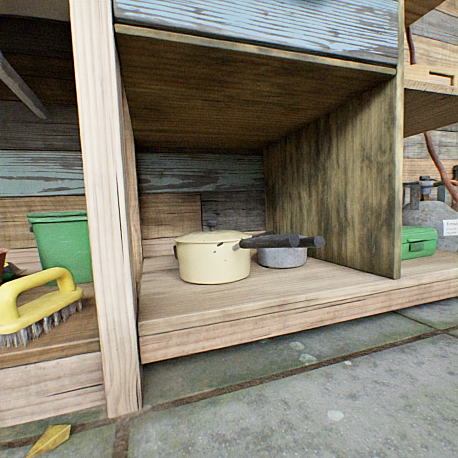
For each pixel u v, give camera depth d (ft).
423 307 1.998
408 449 0.853
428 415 0.987
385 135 1.489
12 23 2.281
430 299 1.628
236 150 3.028
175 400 1.140
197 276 1.569
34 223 1.861
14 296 1.044
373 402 1.067
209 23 1.052
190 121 1.978
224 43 1.093
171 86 1.407
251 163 3.096
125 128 2.399
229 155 3.004
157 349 1.115
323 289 1.399
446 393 1.095
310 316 1.351
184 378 1.277
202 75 1.308
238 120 2.008
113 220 0.994
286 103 1.716
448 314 1.854
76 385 1.084
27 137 2.387
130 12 0.959
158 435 0.954
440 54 3.916
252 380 1.253
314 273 1.740
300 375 1.263
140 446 0.911
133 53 1.098
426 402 1.052
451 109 1.813
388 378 1.209
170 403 1.123
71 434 0.981
